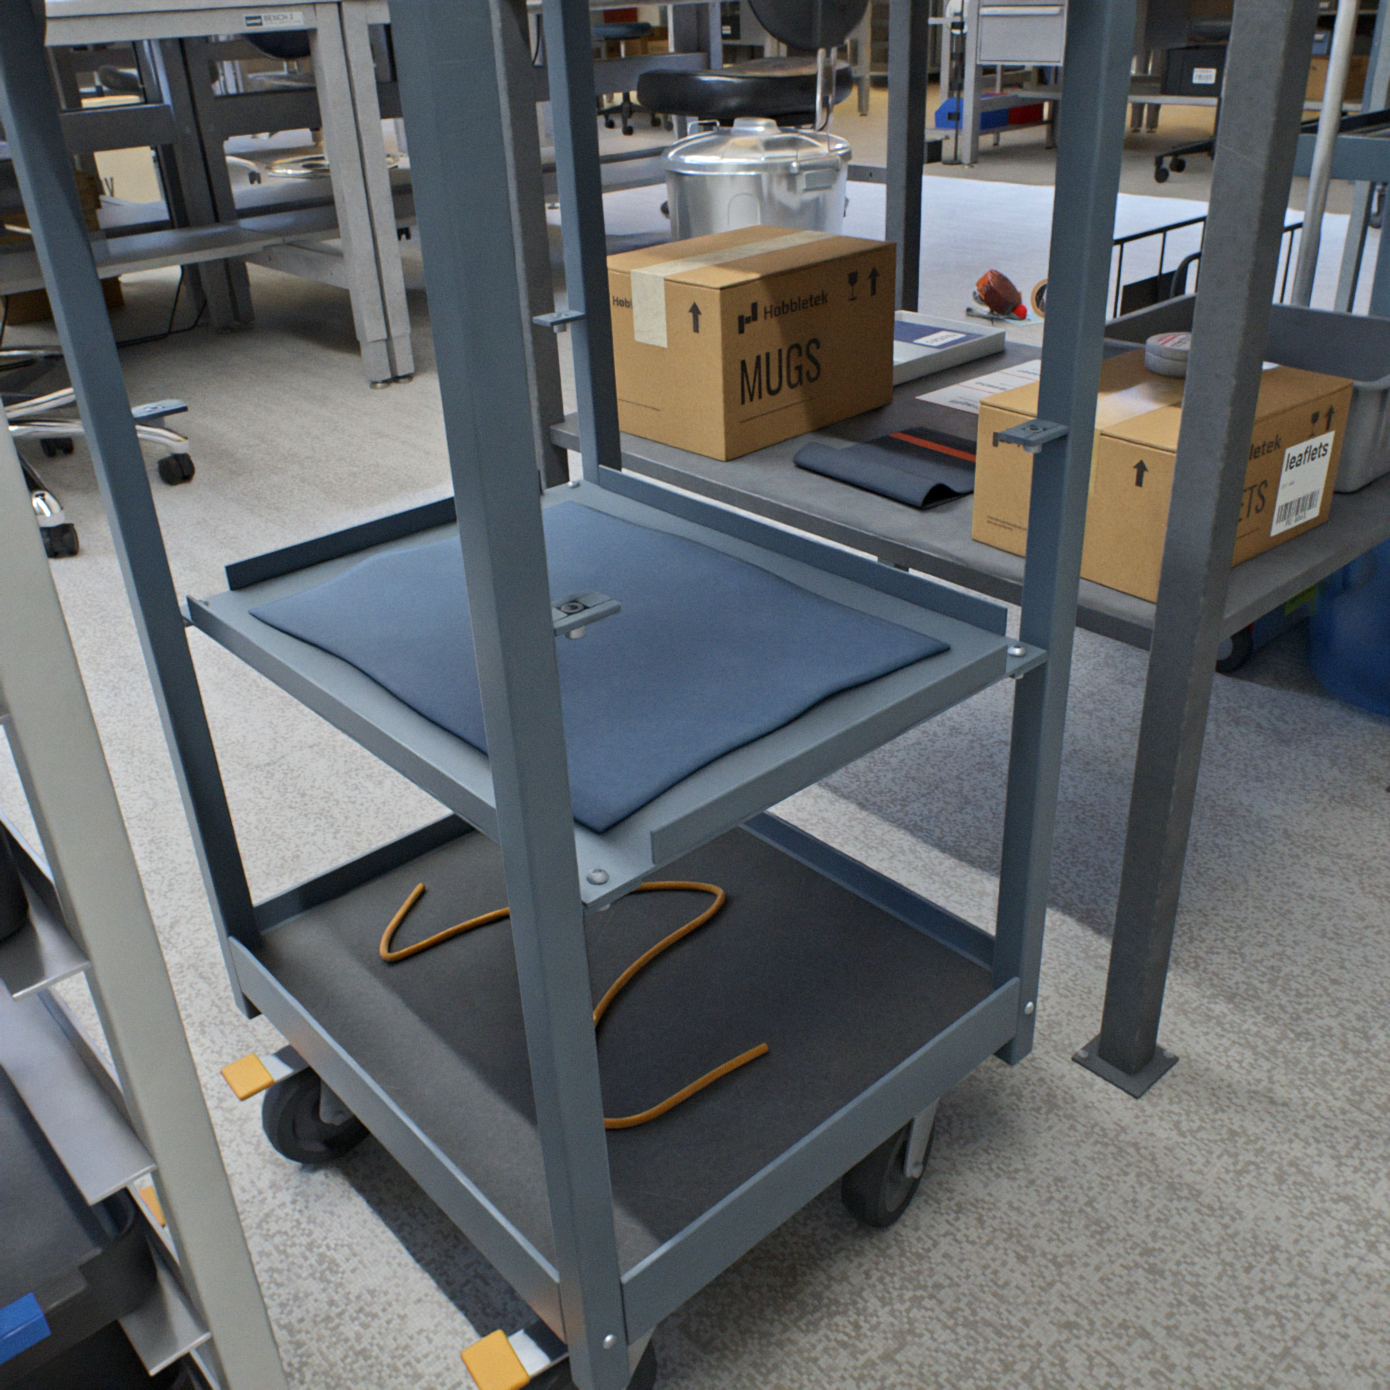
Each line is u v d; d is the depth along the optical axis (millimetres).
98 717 1752
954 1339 915
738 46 11526
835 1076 875
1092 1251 972
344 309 3881
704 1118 848
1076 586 795
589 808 662
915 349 1600
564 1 928
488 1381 779
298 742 1673
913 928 1005
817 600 868
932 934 1001
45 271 779
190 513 2421
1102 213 689
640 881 621
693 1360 909
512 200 1338
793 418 1369
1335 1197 1005
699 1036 913
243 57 7252
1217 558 903
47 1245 636
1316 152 1587
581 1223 675
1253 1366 889
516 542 507
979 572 1065
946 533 1135
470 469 492
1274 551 1073
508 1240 756
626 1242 768
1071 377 725
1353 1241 971
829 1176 830
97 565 2219
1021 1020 941
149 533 856
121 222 3618
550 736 551
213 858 965
